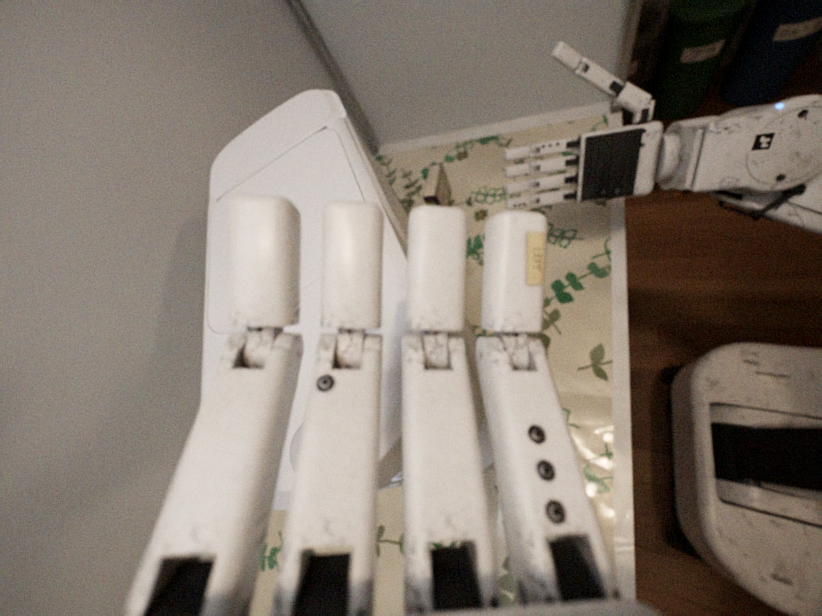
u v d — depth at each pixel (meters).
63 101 0.320
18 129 0.295
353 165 0.206
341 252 0.068
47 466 0.324
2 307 0.292
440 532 0.051
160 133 0.398
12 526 0.305
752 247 1.111
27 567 0.315
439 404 0.063
